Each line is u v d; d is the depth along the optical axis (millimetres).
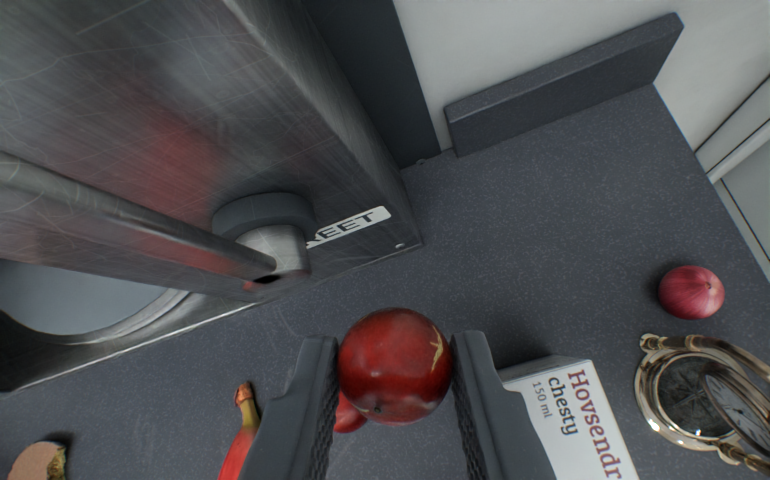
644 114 315
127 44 98
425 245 334
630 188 305
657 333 279
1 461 387
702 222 288
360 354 128
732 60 354
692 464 258
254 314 357
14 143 116
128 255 198
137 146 131
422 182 347
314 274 313
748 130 449
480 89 289
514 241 317
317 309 344
